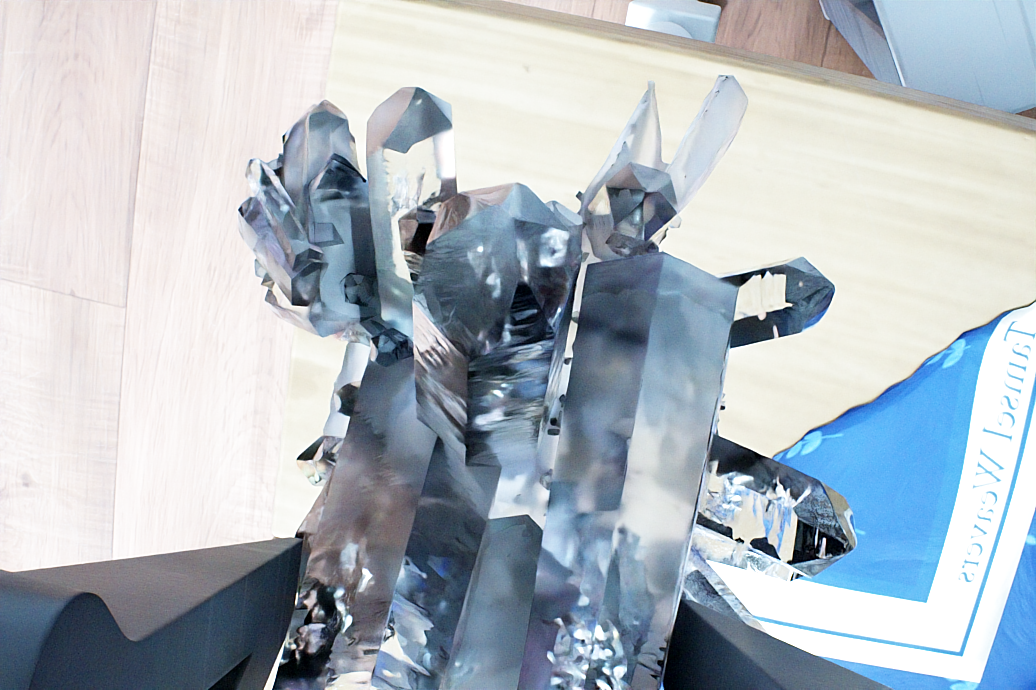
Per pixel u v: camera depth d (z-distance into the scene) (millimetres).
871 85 325
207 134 1165
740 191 327
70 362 1258
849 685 119
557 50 323
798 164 323
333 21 1116
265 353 1221
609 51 321
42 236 1221
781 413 343
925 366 333
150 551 1310
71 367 1259
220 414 1248
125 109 1169
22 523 1327
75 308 1239
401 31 328
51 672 78
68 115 1179
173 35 1141
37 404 1279
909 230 323
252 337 1218
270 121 1152
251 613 130
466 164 336
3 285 1244
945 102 325
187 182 1182
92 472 1292
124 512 1301
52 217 1214
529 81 327
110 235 1210
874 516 347
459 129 333
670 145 326
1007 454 336
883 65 484
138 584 112
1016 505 340
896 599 353
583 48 322
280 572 140
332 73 334
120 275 1221
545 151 332
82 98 1172
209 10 1129
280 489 373
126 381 1254
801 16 1056
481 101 330
